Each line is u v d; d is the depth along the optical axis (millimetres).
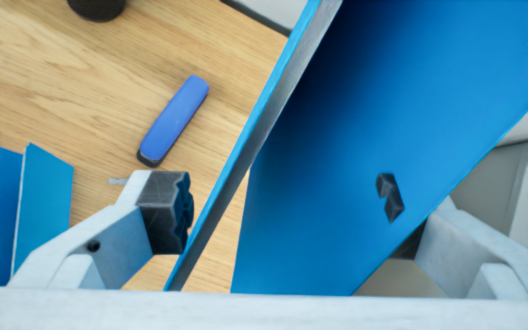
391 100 118
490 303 57
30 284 70
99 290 61
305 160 180
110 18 548
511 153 828
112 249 87
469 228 80
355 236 104
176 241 98
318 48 259
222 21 605
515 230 752
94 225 84
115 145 542
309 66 262
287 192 186
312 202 147
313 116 199
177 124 513
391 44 138
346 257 104
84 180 527
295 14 684
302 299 58
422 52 112
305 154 184
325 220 128
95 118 538
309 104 218
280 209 185
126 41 560
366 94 141
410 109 104
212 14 602
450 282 87
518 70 71
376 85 135
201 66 589
